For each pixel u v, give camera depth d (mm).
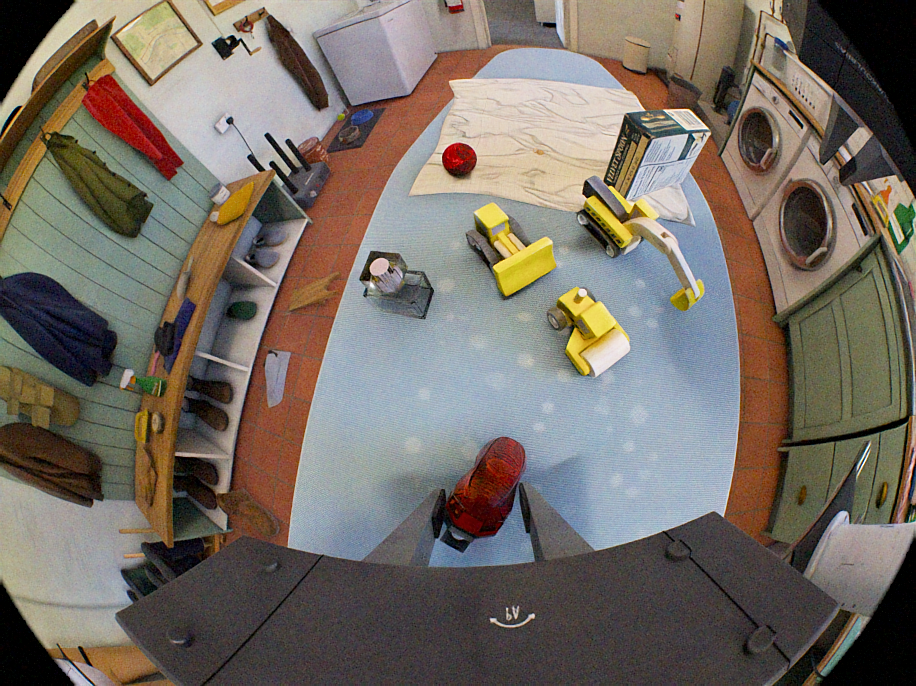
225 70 840
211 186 1132
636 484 173
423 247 266
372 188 1535
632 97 290
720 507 146
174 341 926
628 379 197
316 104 1606
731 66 754
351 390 240
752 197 924
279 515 1089
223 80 873
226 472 1133
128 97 351
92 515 460
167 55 417
